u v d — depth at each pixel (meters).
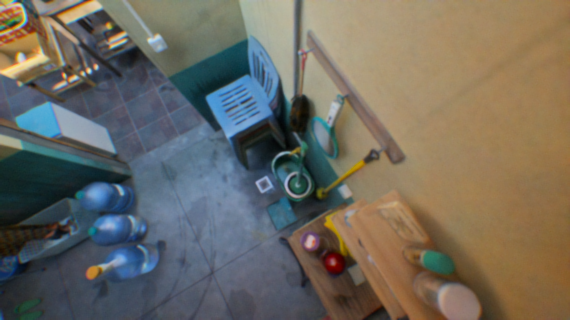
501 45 0.288
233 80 1.854
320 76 0.820
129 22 1.085
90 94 2.582
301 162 1.125
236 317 1.999
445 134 0.443
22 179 1.585
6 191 1.603
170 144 2.409
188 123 2.470
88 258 2.145
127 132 2.457
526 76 0.282
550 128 0.287
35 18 2.239
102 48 2.447
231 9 1.303
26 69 2.097
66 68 2.282
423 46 0.388
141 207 2.254
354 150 0.891
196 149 2.394
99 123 2.490
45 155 1.509
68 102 2.562
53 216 2.104
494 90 0.323
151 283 2.080
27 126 1.814
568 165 0.290
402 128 0.553
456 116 0.401
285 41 0.951
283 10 0.812
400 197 0.737
